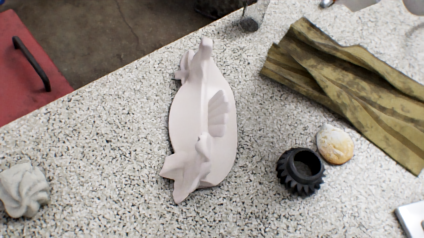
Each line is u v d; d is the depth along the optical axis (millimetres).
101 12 1706
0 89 760
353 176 624
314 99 678
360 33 798
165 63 678
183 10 1792
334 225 577
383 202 609
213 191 573
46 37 1591
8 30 834
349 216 588
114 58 1592
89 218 526
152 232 530
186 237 533
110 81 641
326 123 669
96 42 1619
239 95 669
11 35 829
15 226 506
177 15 1770
